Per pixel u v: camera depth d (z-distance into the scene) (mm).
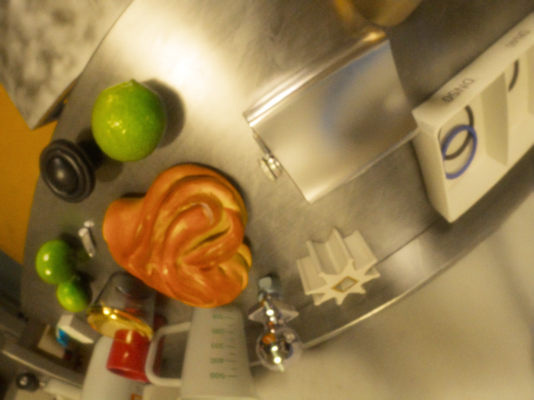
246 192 184
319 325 269
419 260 226
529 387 82
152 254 152
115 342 230
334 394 234
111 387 257
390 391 191
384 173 186
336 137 141
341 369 255
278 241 221
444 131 161
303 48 123
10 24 140
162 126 117
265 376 325
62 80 217
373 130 138
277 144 139
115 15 186
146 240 149
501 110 122
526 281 141
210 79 130
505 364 114
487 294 175
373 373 222
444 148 161
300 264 232
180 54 117
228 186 164
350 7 106
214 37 114
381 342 244
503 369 113
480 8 91
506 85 101
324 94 121
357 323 242
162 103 114
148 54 114
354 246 213
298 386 276
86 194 126
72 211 174
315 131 137
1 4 118
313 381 268
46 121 267
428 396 155
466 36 109
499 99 117
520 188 158
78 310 204
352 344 271
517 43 85
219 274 175
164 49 114
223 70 127
